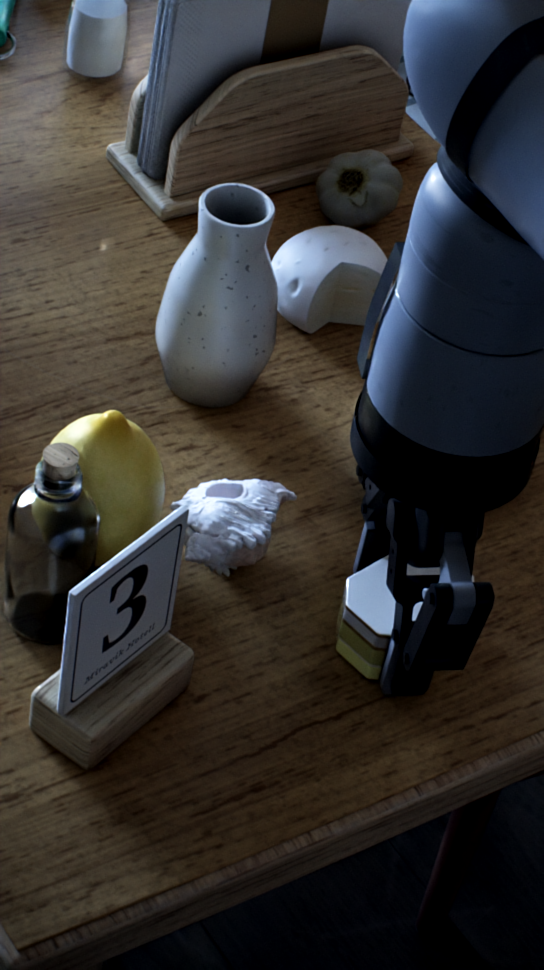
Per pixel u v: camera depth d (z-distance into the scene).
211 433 1.019
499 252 0.741
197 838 0.834
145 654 0.870
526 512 1.020
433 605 0.823
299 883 1.713
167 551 0.837
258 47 1.130
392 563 0.864
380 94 1.188
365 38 1.177
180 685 0.882
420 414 0.796
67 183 1.151
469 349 0.771
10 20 1.268
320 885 1.716
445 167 0.746
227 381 1.012
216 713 0.886
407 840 1.770
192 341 0.997
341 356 1.083
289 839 0.844
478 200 0.734
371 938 1.684
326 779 0.871
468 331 0.765
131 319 1.073
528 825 1.807
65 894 0.800
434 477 0.814
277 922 1.679
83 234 1.119
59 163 1.164
